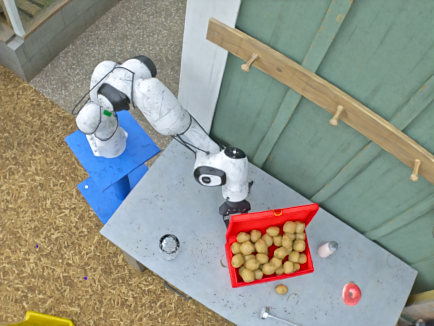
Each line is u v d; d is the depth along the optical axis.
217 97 1.376
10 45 2.286
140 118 2.606
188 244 1.418
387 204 1.296
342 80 0.992
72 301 2.029
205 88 1.368
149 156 1.746
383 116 0.996
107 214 2.278
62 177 2.354
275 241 1.377
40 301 1.995
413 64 0.800
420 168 0.996
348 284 1.394
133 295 2.098
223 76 1.295
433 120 0.883
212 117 1.502
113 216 1.428
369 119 0.988
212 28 1.074
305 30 0.933
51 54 2.690
